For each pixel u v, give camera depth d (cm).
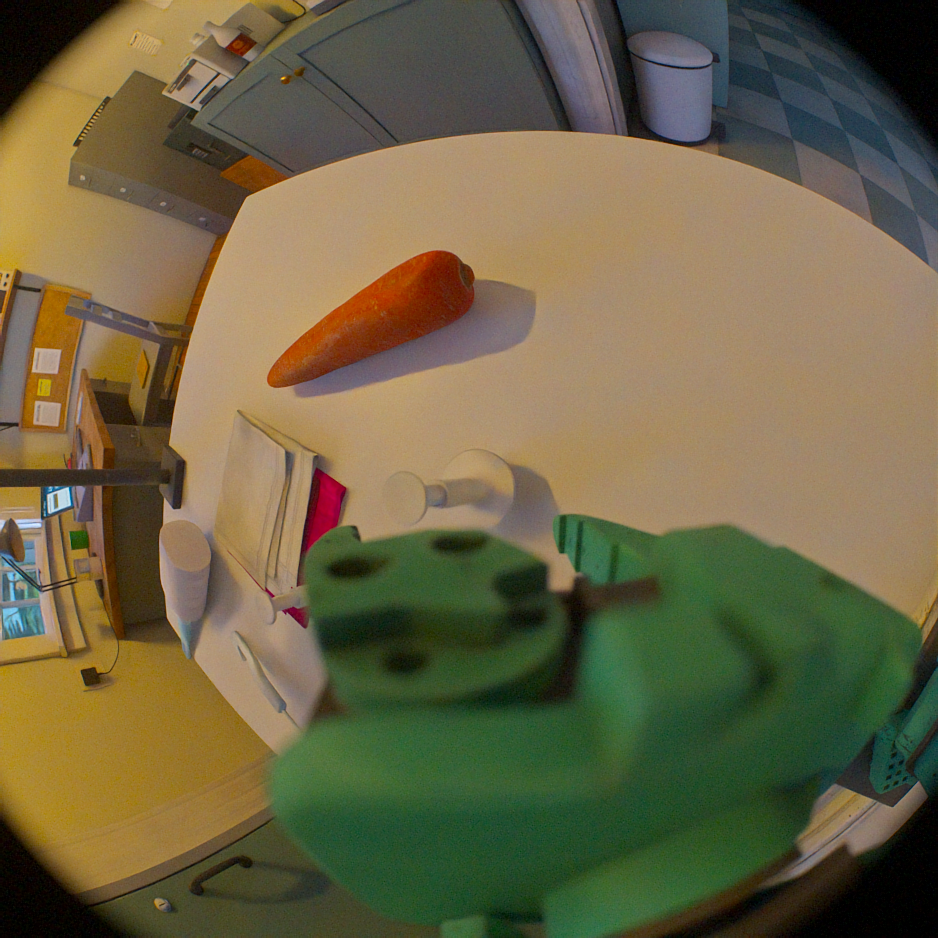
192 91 52.1
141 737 50.4
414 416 19.9
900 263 6.4
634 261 14.7
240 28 35.3
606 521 8.8
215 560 30.2
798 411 11.4
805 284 10.5
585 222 15.6
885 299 7.7
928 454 6.9
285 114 77.1
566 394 16.4
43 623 57.3
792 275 10.8
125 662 69.3
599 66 43.9
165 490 34.1
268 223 28.0
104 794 26.4
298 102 70.6
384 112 78.0
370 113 78.9
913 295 6.3
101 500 66.7
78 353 128.3
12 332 76.0
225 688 32.0
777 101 42.6
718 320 13.1
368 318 16.6
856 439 9.8
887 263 7.1
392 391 20.5
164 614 95.9
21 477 15.8
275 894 16.0
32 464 112.9
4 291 56.0
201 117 67.5
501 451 17.8
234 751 65.4
